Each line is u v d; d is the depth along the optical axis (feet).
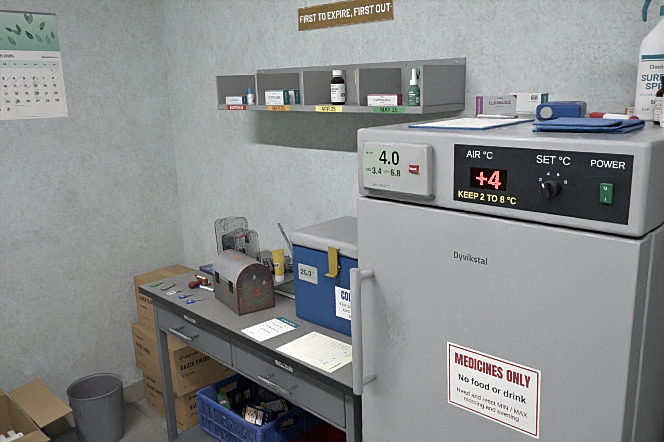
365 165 3.797
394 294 3.910
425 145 3.439
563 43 4.878
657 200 2.810
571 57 4.853
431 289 3.673
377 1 6.159
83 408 8.431
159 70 9.433
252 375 5.776
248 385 8.205
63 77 8.411
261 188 8.277
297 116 7.434
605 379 2.970
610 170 2.762
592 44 4.715
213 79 8.600
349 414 4.809
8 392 8.017
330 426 7.117
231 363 6.027
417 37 5.903
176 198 9.993
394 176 3.639
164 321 6.963
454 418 3.744
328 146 7.135
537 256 3.108
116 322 9.548
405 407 4.044
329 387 4.930
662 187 2.836
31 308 8.569
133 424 9.277
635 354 2.926
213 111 8.762
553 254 3.041
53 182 8.528
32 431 7.390
